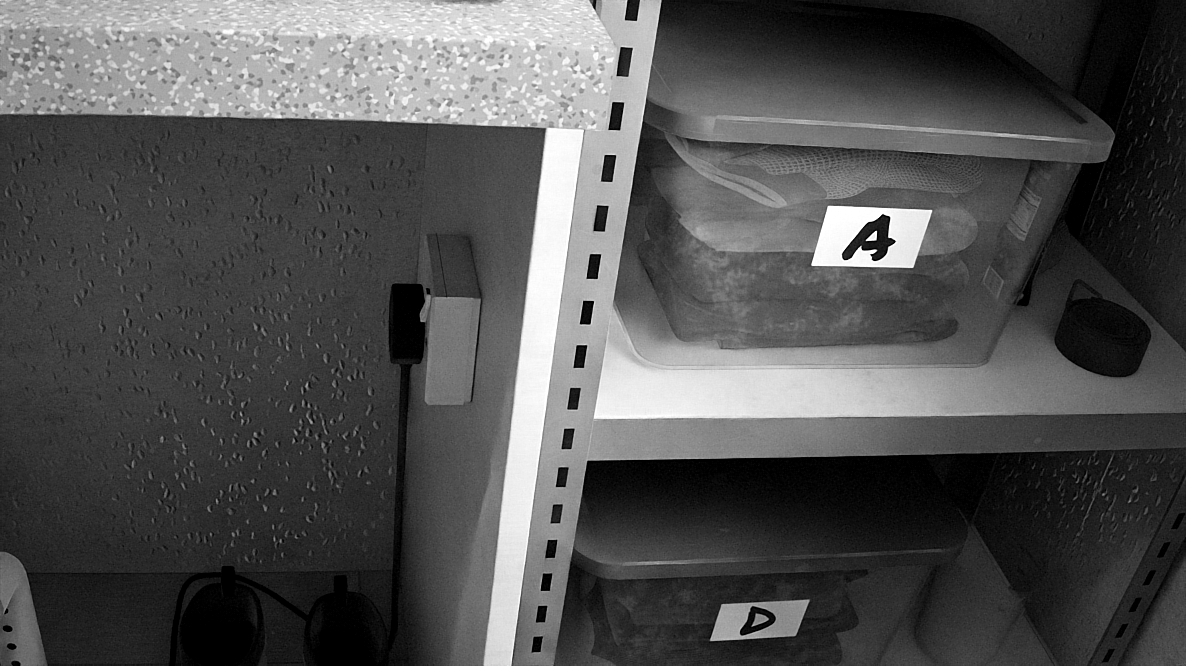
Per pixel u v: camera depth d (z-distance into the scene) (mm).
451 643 975
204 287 1258
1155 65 1245
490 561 764
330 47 512
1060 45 1273
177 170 1181
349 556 1497
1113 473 1325
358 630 1252
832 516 1185
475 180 846
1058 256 1216
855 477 1242
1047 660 1381
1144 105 1266
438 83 530
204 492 1405
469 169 879
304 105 525
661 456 982
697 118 856
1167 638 1220
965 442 1035
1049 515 1448
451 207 988
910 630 1400
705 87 913
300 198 1222
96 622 1378
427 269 832
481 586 804
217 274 1252
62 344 1263
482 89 535
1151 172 1258
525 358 668
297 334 1310
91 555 1427
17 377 1275
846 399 1014
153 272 1237
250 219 1225
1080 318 1114
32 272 1211
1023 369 1092
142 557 1443
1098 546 1348
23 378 1277
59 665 1316
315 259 1263
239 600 1214
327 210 1235
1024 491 1504
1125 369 1097
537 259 635
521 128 663
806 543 1141
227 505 1421
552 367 912
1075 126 964
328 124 1184
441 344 820
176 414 1338
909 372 1062
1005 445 1046
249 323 1291
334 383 1353
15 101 498
